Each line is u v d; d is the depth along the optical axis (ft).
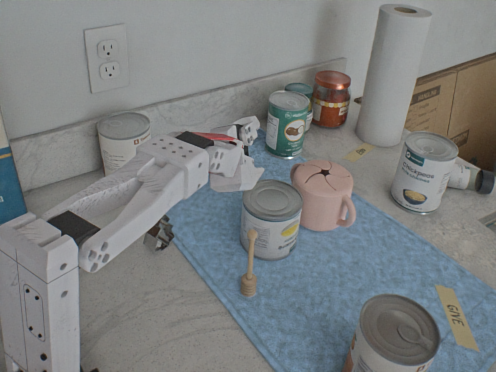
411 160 2.206
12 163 1.908
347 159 2.753
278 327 1.661
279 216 1.865
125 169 1.084
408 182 2.254
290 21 3.010
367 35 3.571
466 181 2.426
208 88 2.849
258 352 1.579
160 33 2.475
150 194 1.008
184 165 1.073
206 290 1.825
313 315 1.714
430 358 1.183
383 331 1.273
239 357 1.558
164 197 1.027
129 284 1.833
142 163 1.101
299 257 1.993
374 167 2.685
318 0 3.077
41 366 0.843
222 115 2.945
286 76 3.140
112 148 2.191
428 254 2.024
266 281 1.862
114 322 1.664
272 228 1.866
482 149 5.511
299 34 3.114
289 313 1.720
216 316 1.712
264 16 2.858
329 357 1.553
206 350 1.578
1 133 1.822
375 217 2.253
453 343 1.607
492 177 2.406
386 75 2.674
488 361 1.542
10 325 0.872
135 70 2.485
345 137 2.996
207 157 1.140
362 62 3.688
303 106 2.585
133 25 2.359
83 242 0.852
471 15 4.458
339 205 2.048
